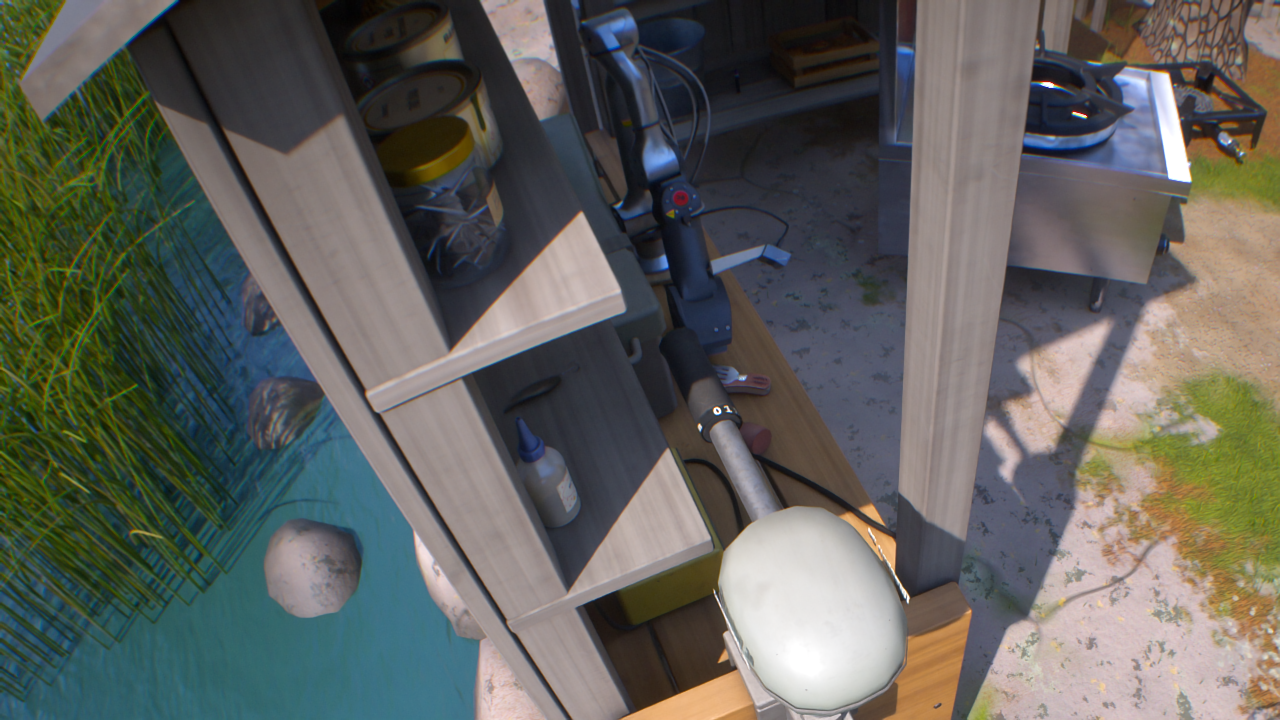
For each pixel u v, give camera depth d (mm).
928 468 903
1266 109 3129
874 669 765
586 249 586
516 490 688
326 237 438
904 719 1283
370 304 490
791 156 2945
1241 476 2359
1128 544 2275
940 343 749
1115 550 2268
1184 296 2639
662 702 1047
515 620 819
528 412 914
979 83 530
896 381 2496
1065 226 2301
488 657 2226
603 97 1682
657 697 1250
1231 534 2285
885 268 2687
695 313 1369
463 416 600
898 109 2103
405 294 497
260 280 435
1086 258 2388
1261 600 2208
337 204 424
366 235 450
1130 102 2294
